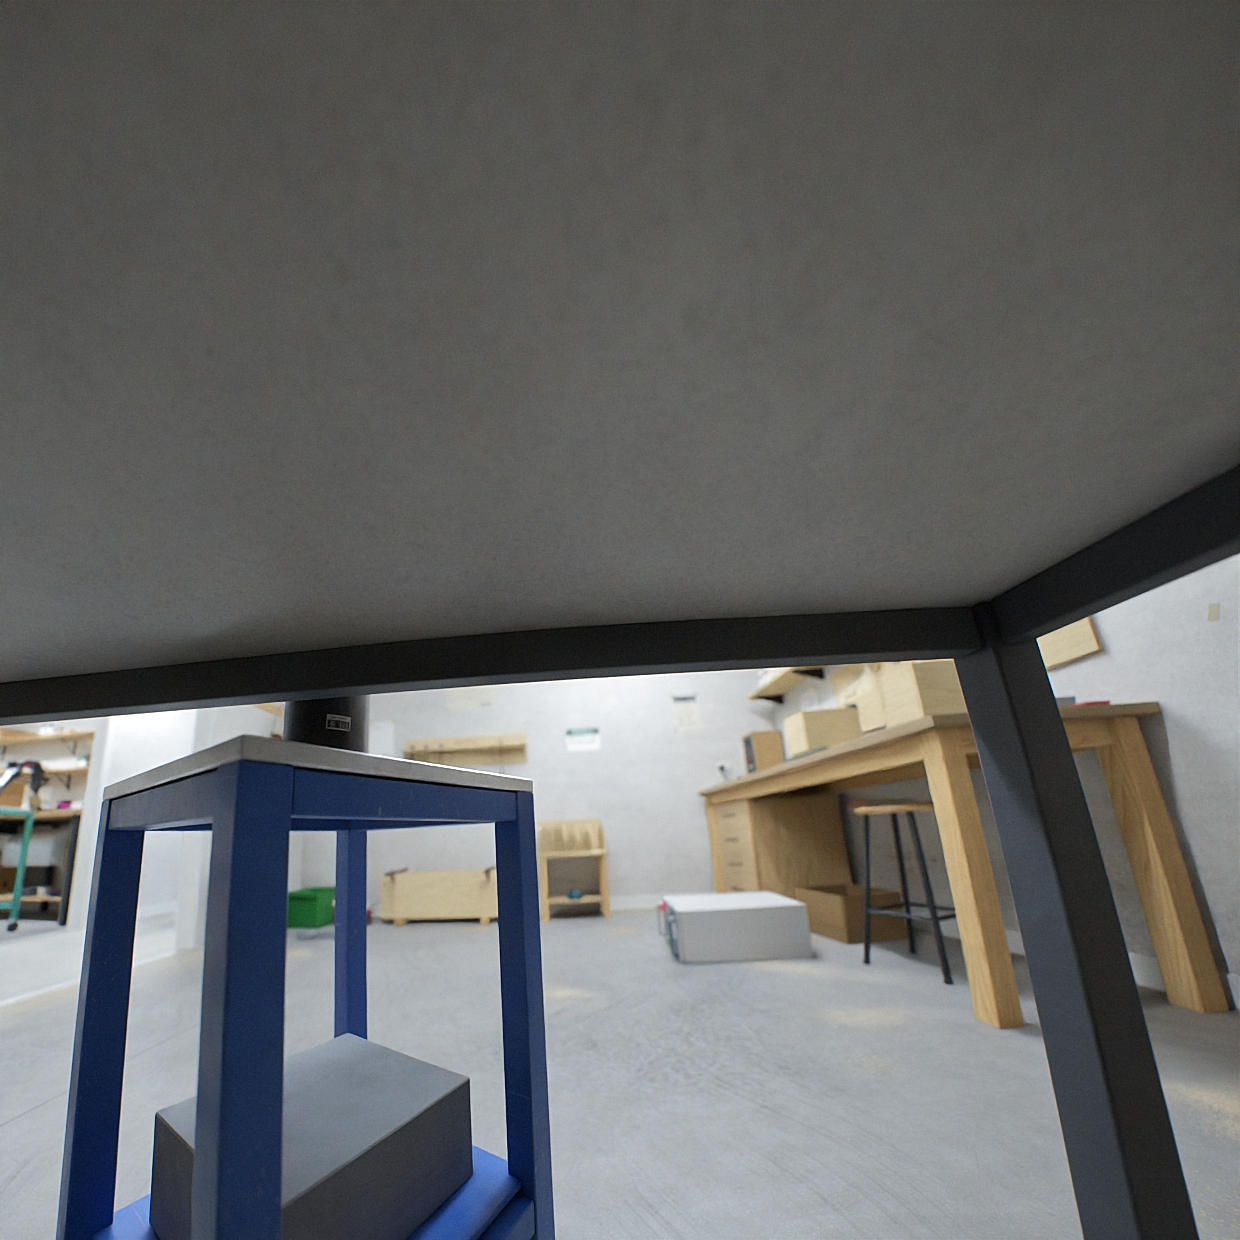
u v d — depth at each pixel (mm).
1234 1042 851
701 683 3534
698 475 208
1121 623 1189
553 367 155
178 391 153
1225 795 997
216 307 128
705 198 109
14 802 3648
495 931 2673
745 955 1775
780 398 168
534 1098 431
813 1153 683
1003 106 92
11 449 169
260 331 136
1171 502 222
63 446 170
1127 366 152
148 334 134
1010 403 168
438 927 2857
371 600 310
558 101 92
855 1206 574
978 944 1076
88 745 4102
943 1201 566
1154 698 1126
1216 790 1013
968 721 1150
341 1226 310
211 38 80
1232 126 93
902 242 118
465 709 3645
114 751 3267
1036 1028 1002
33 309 123
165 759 3745
